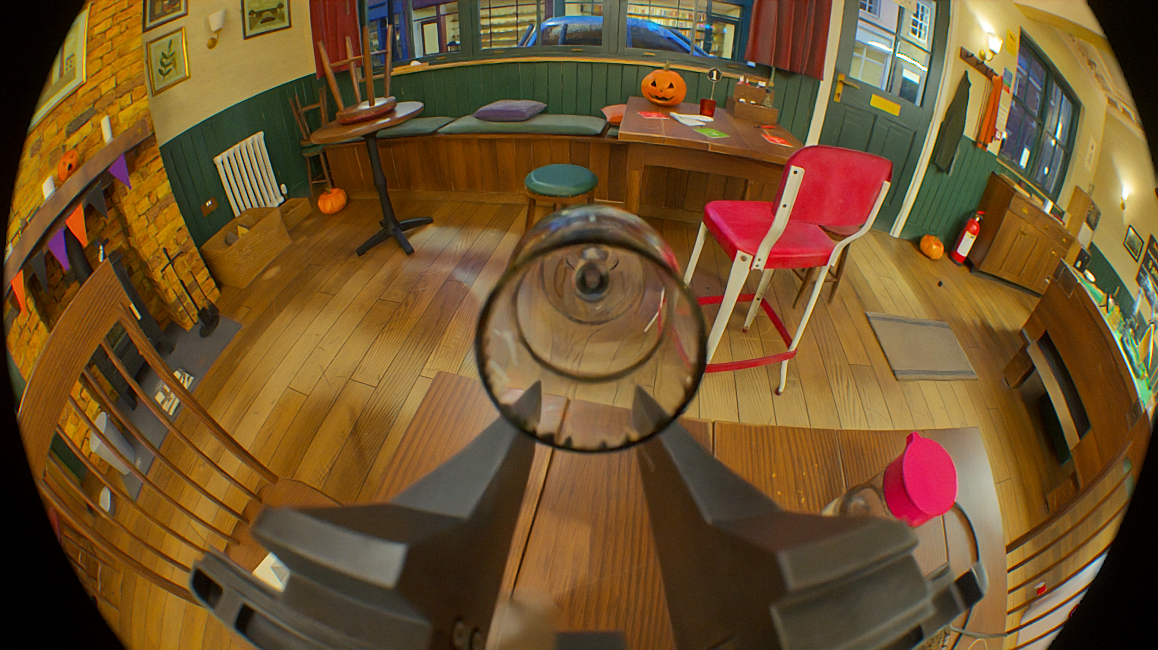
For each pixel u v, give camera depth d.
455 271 1.677
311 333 1.326
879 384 1.172
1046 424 0.746
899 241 2.148
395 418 1.067
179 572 0.363
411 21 1.908
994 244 1.608
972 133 1.438
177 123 1.024
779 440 0.297
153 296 1.100
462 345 1.329
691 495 0.062
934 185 1.833
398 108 1.506
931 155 1.705
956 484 0.131
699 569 0.055
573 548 0.230
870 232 2.200
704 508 0.058
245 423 0.936
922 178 1.841
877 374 1.213
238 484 0.372
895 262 1.904
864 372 1.226
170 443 0.738
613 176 1.994
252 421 0.951
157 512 0.480
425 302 1.505
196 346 1.156
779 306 1.536
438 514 0.052
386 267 1.697
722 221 0.860
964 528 0.174
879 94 1.600
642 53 1.927
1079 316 0.470
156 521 0.173
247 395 1.032
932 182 1.826
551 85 2.072
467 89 2.145
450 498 0.058
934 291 1.677
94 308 0.137
